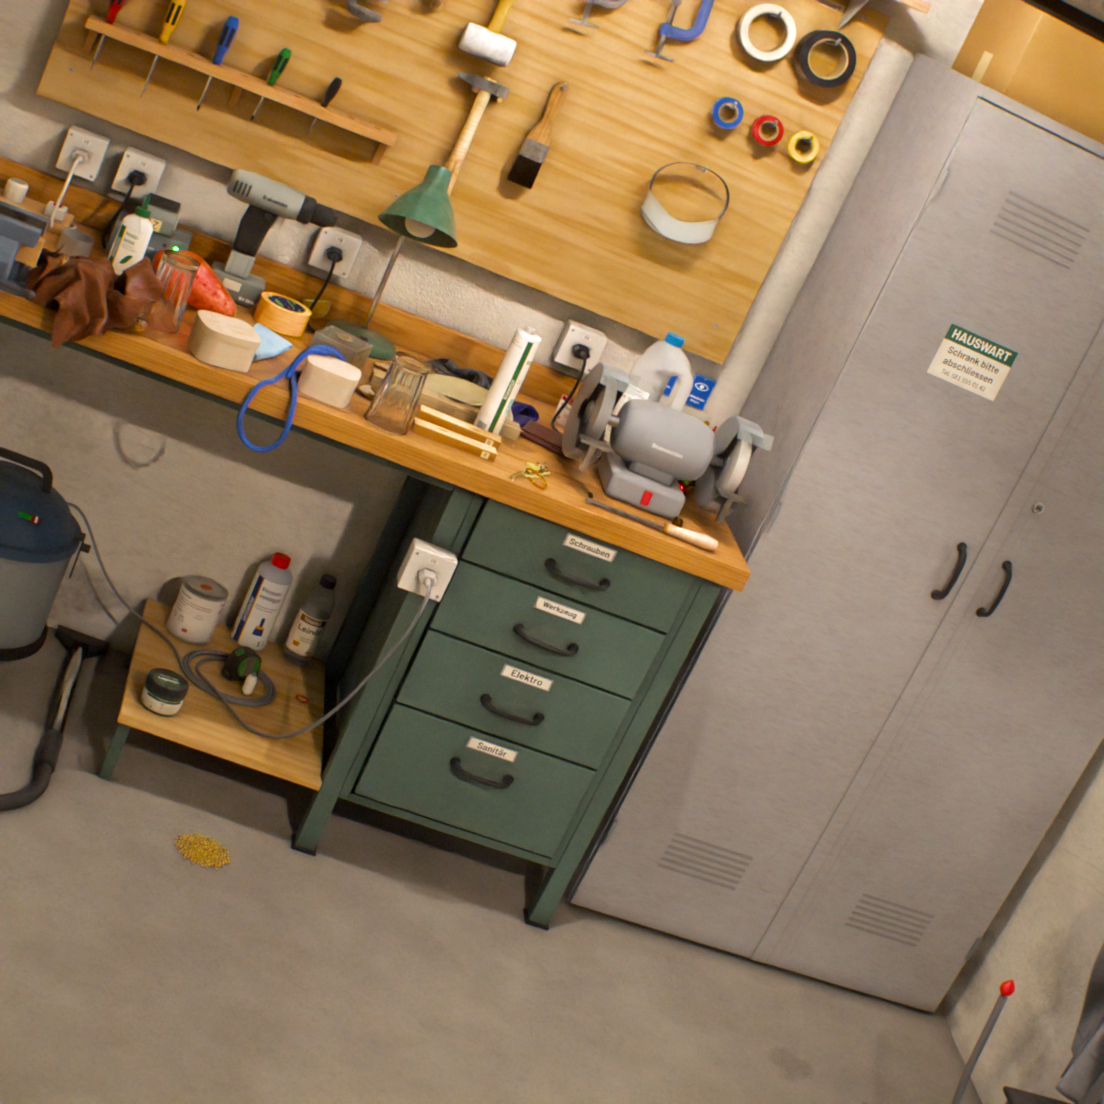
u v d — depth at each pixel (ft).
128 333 10.532
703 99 12.179
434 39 11.857
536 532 11.276
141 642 12.506
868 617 12.200
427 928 11.827
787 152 12.370
